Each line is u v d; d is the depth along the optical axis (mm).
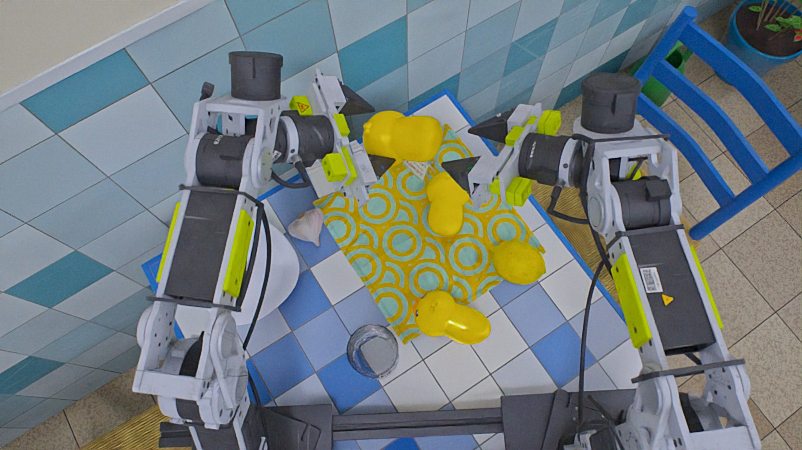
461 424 922
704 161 1237
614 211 559
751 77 1055
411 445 944
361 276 1042
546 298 1024
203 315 1024
